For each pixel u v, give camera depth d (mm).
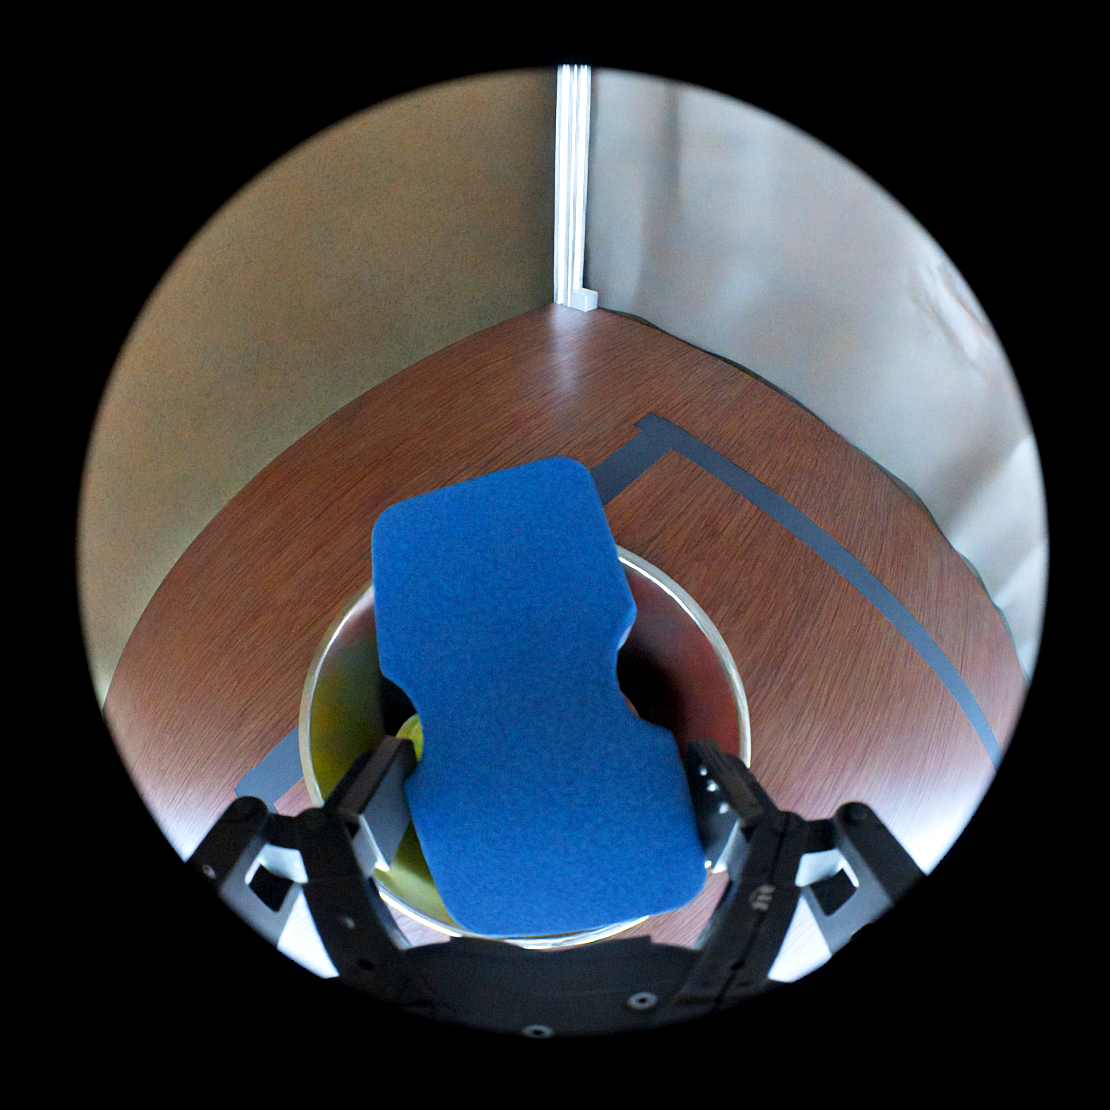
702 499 364
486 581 100
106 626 198
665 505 359
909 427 344
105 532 179
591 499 107
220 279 188
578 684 87
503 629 94
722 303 455
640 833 70
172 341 179
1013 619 244
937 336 209
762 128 140
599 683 87
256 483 379
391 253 376
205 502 366
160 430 234
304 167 142
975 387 197
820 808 202
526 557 102
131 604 263
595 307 608
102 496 157
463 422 420
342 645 184
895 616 293
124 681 196
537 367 484
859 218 176
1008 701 182
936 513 367
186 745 193
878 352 309
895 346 279
